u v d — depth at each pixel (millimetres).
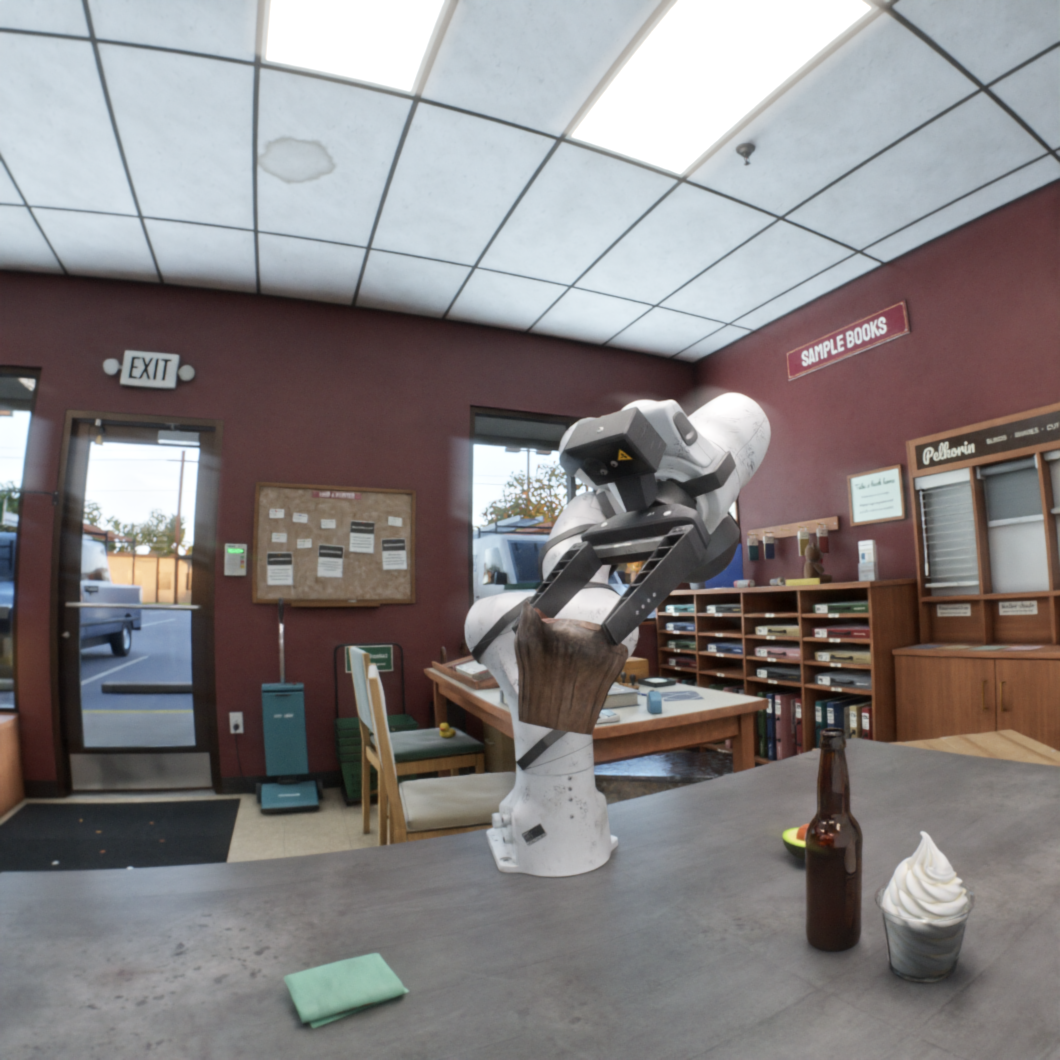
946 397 3149
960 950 512
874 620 2961
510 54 1880
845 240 3249
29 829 1910
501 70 1952
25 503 2483
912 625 3126
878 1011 438
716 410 619
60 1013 321
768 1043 412
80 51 1392
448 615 3794
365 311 3736
